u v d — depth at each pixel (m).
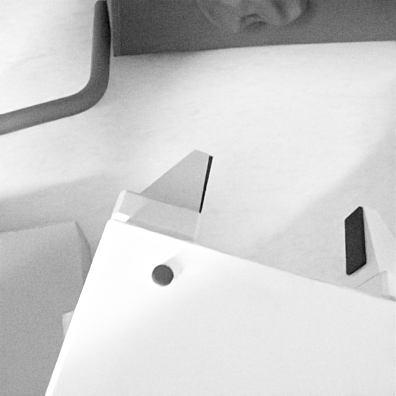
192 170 0.156
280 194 0.612
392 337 0.120
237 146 0.623
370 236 0.163
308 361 0.108
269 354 0.107
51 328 0.379
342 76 0.698
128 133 0.599
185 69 0.646
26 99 0.586
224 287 0.114
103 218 0.557
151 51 0.596
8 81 0.590
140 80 0.627
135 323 0.101
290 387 0.103
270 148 0.632
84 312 0.099
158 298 0.106
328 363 0.110
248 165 0.617
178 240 0.118
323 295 0.121
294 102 0.664
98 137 0.589
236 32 0.593
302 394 0.103
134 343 0.098
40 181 0.556
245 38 0.612
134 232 0.115
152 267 0.111
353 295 0.125
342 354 0.112
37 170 0.560
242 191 0.603
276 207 0.605
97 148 0.584
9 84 0.588
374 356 0.115
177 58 0.650
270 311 0.114
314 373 0.107
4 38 0.609
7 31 0.613
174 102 0.626
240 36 0.605
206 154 0.166
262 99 0.655
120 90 0.616
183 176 0.152
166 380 0.096
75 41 0.628
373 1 0.578
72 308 0.388
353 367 0.111
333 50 0.711
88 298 0.101
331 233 0.609
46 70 0.605
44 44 0.617
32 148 0.567
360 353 0.114
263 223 0.595
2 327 0.372
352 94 0.690
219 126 0.627
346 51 0.716
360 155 0.657
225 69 0.659
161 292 0.108
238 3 0.470
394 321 0.124
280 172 0.623
